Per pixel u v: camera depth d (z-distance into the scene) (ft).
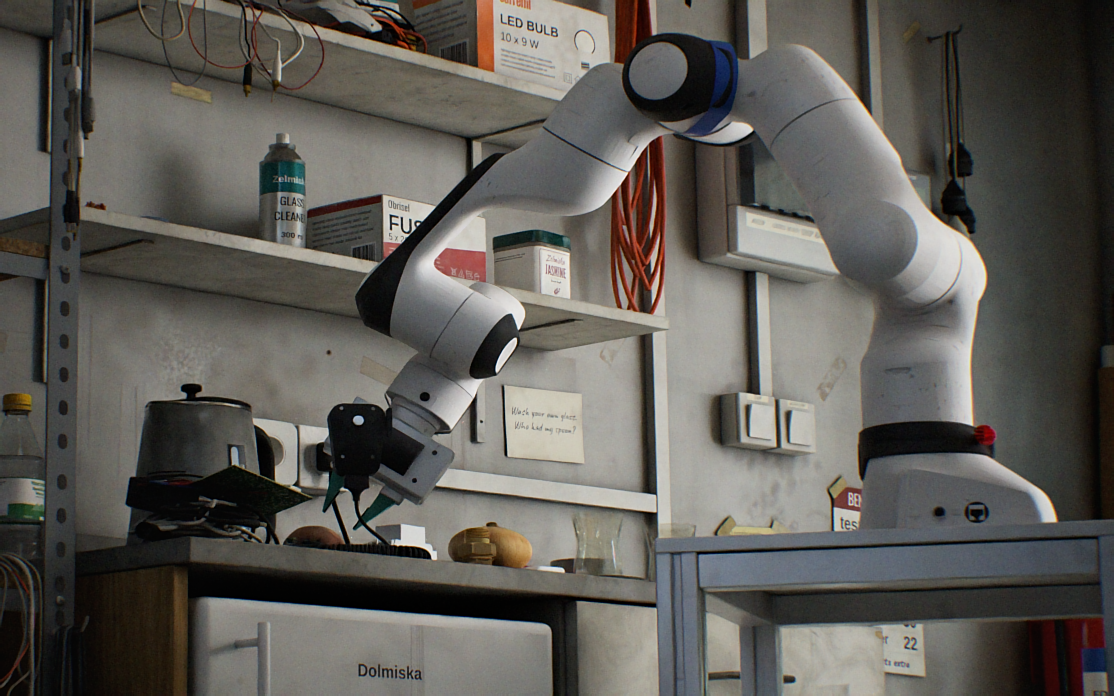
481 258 11.894
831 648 11.312
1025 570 8.716
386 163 12.365
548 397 12.820
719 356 13.705
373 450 10.219
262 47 11.320
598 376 13.086
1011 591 10.116
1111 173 16.205
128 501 9.712
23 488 10.213
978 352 15.192
